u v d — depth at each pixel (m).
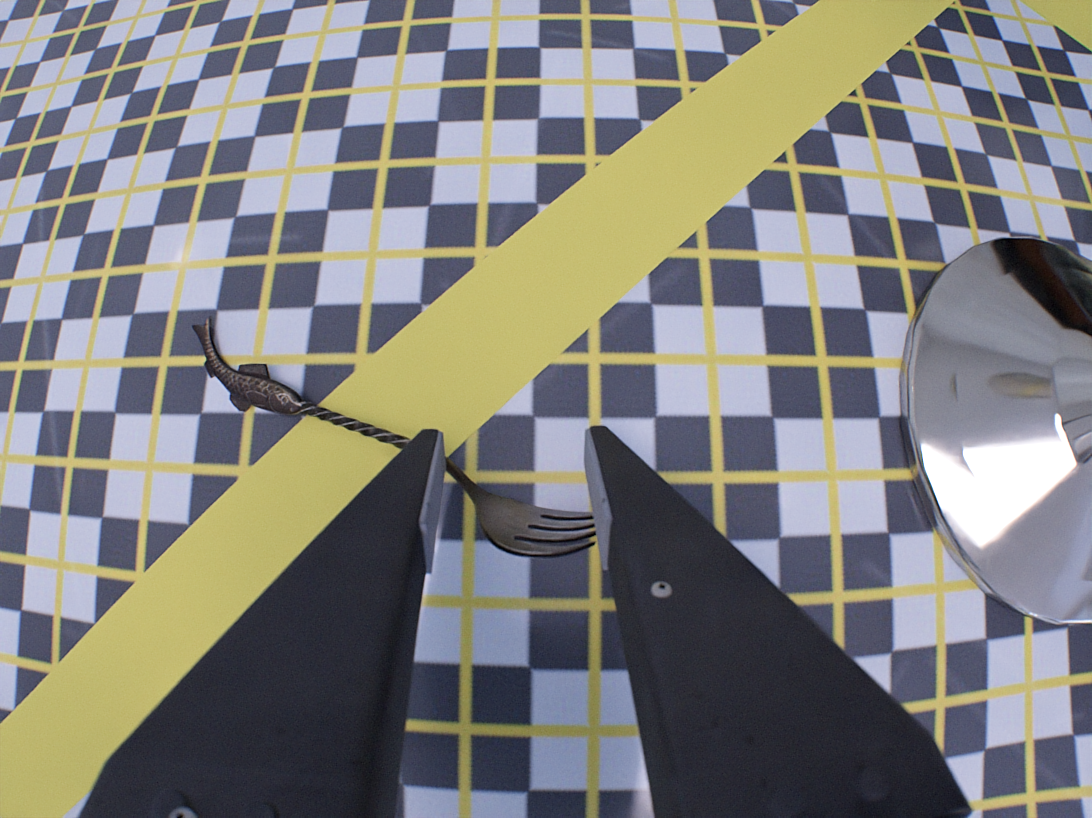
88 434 0.178
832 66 0.205
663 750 0.073
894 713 0.072
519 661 0.160
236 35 0.219
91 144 0.209
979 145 0.196
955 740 0.148
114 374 0.183
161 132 0.207
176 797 0.060
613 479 0.128
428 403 0.177
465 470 0.173
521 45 0.210
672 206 0.191
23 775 0.151
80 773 0.151
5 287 0.194
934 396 0.164
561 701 0.157
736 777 0.066
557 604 0.163
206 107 0.209
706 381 0.177
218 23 0.221
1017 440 0.149
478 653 0.160
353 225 0.193
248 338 0.184
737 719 0.074
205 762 0.065
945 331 0.168
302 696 0.077
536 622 0.162
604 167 0.195
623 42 0.209
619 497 0.122
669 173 0.194
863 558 0.163
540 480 0.171
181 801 0.059
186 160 0.203
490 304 0.184
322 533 0.110
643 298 0.183
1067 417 0.142
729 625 0.090
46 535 0.170
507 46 0.210
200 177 0.201
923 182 0.192
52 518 0.172
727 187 0.192
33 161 0.209
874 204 0.190
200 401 0.180
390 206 0.194
